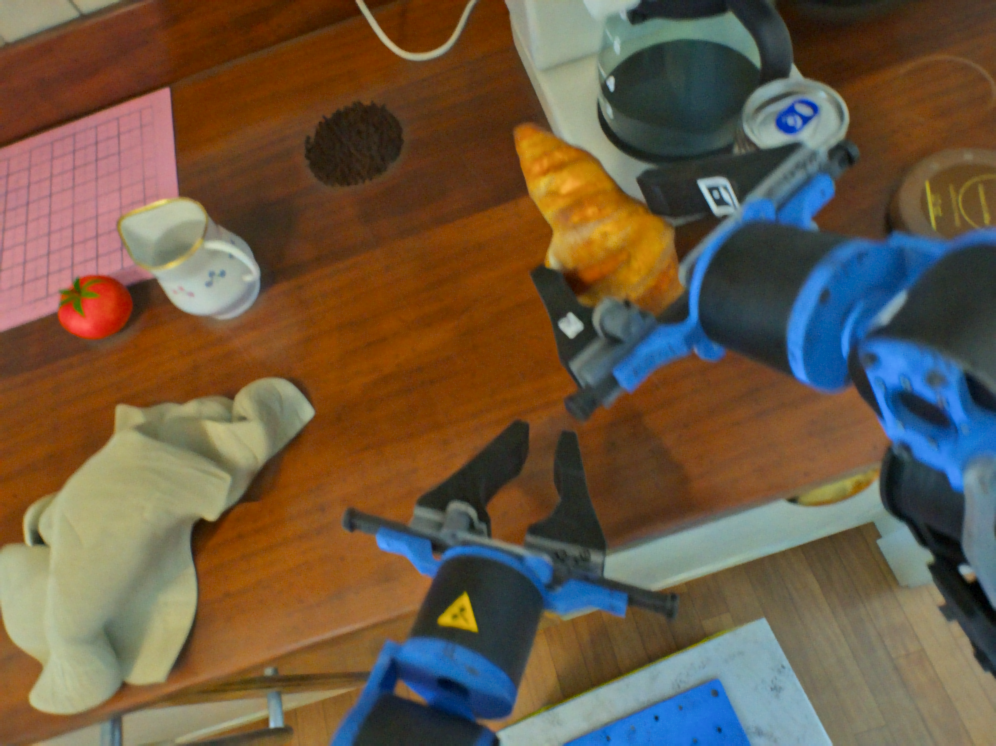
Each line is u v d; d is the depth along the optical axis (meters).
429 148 0.610
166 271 0.495
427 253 0.562
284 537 0.481
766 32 0.369
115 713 0.458
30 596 0.437
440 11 0.685
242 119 0.672
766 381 0.465
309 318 0.556
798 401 0.455
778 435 0.448
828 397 0.453
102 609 0.420
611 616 1.260
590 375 0.277
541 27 0.522
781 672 0.767
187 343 0.568
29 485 0.538
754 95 0.372
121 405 0.517
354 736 0.253
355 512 0.363
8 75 0.657
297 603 0.459
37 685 0.436
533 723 0.791
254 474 0.486
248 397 0.486
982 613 0.268
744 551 1.067
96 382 0.568
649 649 1.225
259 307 0.570
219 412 0.501
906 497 0.263
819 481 0.436
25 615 0.443
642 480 0.452
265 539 0.483
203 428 0.483
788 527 0.937
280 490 0.497
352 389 0.521
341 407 0.516
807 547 1.248
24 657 0.479
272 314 0.565
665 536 0.455
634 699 0.783
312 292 0.567
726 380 0.470
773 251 0.244
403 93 0.646
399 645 0.296
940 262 0.209
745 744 0.737
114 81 0.692
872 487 0.808
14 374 0.588
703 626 1.225
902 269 0.242
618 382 0.284
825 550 1.241
